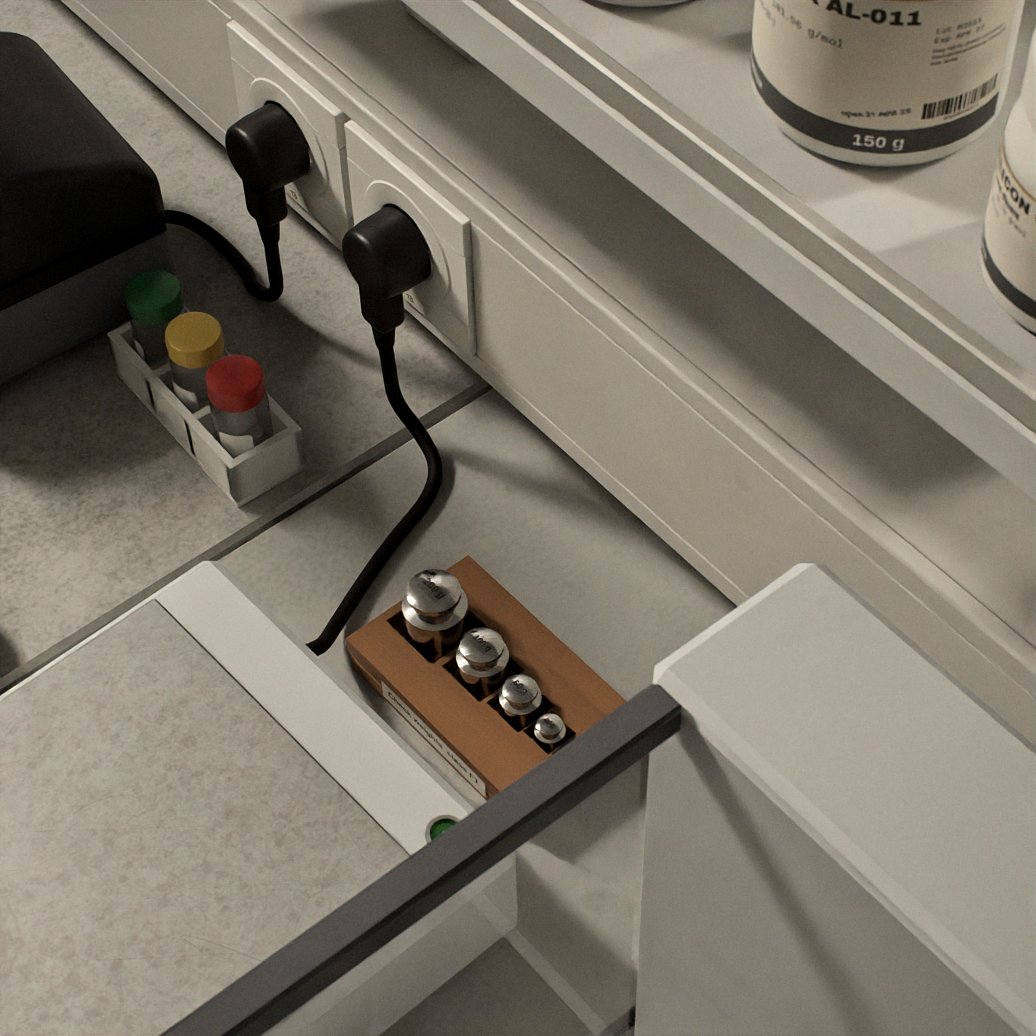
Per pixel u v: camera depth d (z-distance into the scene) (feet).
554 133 3.162
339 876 2.775
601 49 2.154
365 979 2.758
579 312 3.009
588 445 3.198
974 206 2.013
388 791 2.906
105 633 3.008
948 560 2.687
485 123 3.178
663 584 3.387
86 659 2.983
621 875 3.083
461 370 3.661
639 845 3.111
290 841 2.806
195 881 2.774
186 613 3.087
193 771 2.872
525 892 3.069
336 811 2.832
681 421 2.939
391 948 2.775
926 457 2.786
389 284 3.232
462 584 3.304
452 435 3.576
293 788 2.854
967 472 2.770
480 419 3.596
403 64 3.259
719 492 2.960
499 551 3.431
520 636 3.245
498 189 3.095
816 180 2.037
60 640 3.344
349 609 3.336
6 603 3.388
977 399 1.879
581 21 2.180
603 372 3.041
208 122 3.684
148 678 2.962
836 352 2.897
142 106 4.071
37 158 3.410
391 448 3.584
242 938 2.725
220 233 3.867
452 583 3.200
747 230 2.021
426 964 2.857
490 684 3.181
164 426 3.593
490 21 2.189
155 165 3.975
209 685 2.953
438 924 2.806
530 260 3.036
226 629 3.069
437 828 2.865
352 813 2.830
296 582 3.402
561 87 2.147
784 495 2.827
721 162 2.002
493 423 3.590
